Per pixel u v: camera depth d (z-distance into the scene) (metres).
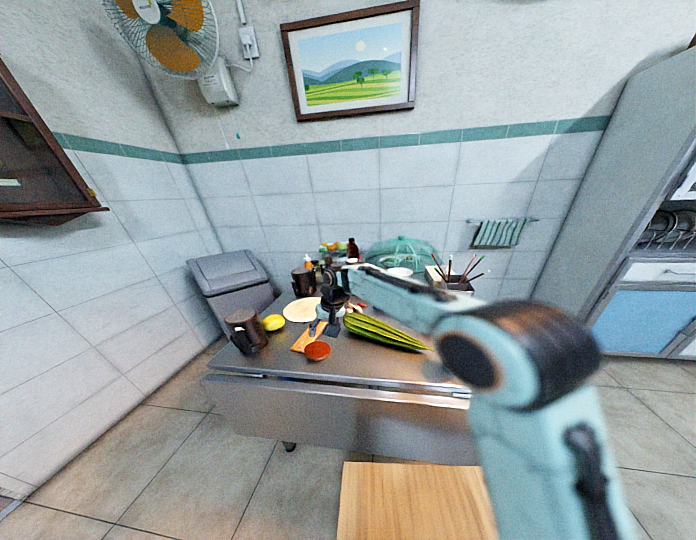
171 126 1.242
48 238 0.819
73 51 0.875
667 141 0.756
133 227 1.086
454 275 0.774
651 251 0.906
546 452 0.101
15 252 0.748
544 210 1.194
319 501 0.736
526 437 0.108
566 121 0.988
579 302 1.097
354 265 0.308
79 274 0.902
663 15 0.797
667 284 0.924
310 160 1.230
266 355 0.554
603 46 0.857
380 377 0.472
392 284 0.217
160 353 1.226
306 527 0.680
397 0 0.870
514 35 0.875
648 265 0.898
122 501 0.760
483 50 0.909
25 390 0.774
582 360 0.104
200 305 1.476
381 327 0.567
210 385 0.522
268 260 1.646
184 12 0.802
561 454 0.099
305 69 1.013
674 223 0.895
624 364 1.226
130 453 0.906
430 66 0.958
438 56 0.937
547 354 0.098
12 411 0.748
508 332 0.104
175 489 0.785
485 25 0.872
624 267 0.912
